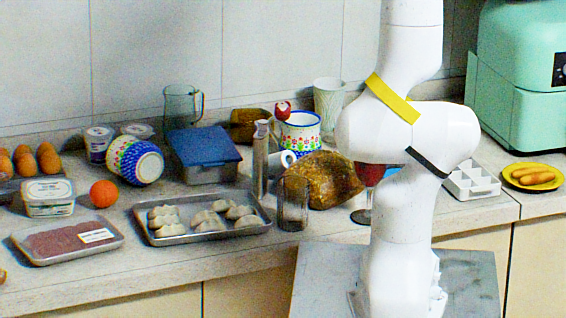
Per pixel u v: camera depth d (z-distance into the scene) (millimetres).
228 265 2885
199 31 3329
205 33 3339
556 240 3320
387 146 2576
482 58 3496
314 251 2903
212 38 3352
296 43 3464
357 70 3576
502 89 3424
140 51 3277
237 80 3425
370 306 2638
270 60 3448
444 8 3631
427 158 2600
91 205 3039
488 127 3513
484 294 2799
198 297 2909
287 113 3240
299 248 2909
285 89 3498
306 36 3470
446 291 2798
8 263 2797
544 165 3348
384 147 2576
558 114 3387
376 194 2660
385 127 2567
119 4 3210
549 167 3341
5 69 3141
